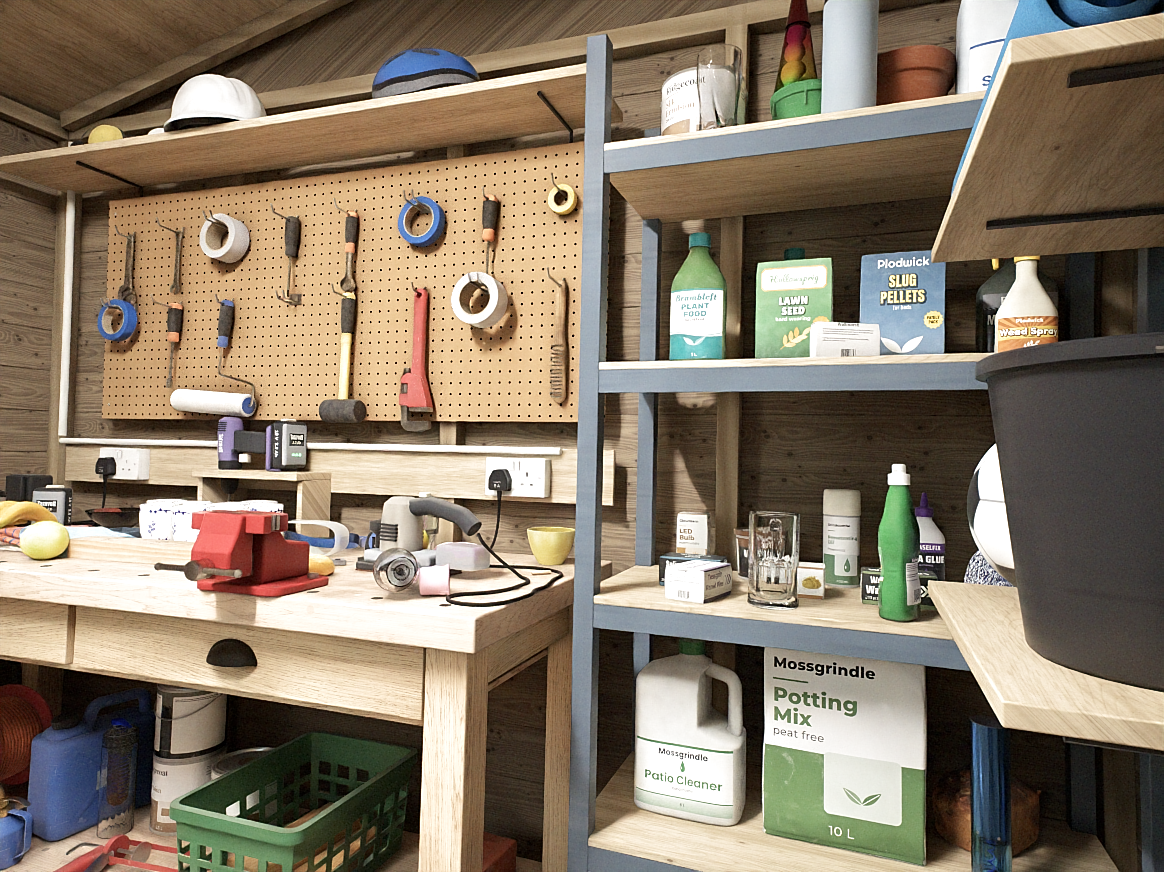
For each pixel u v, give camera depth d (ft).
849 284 4.914
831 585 4.427
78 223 7.415
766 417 5.069
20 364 7.067
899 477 3.566
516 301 5.514
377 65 6.288
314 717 6.280
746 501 5.096
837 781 3.848
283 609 3.720
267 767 5.287
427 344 5.769
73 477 7.102
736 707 4.187
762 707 5.013
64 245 7.306
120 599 4.102
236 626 4.053
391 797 5.445
